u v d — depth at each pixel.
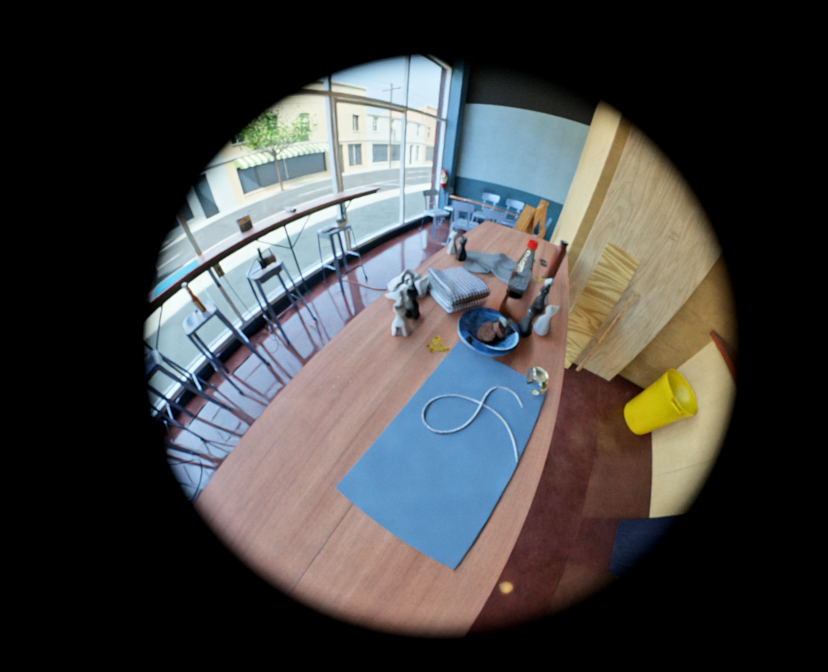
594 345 1.686
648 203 0.771
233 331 1.152
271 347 1.699
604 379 1.830
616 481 1.159
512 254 0.971
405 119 1.925
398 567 0.229
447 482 0.339
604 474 1.209
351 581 0.197
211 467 0.889
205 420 1.098
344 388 0.444
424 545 0.259
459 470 0.356
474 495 0.326
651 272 1.030
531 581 0.739
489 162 3.139
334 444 0.362
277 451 0.325
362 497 0.303
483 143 2.873
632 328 1.372
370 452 0.361
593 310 1.440
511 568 0.812
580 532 0.933
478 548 0.261
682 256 0.814
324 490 0.300
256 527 0.215
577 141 2.099
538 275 0.862
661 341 1.356
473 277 0.652
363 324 0.573
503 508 0.312
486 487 0.336
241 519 0.214
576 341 1.675
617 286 1.228
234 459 0.286
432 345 0.547
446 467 0.358
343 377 0.462
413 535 0.269
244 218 1.099
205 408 1.162
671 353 1.346
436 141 2.962
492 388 0.474
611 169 0.802
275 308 1.943
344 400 0.426
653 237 0.883
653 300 1.132
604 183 0.896
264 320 1.856
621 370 1.832
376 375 0.476
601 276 1.258
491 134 2.670
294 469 0.312
